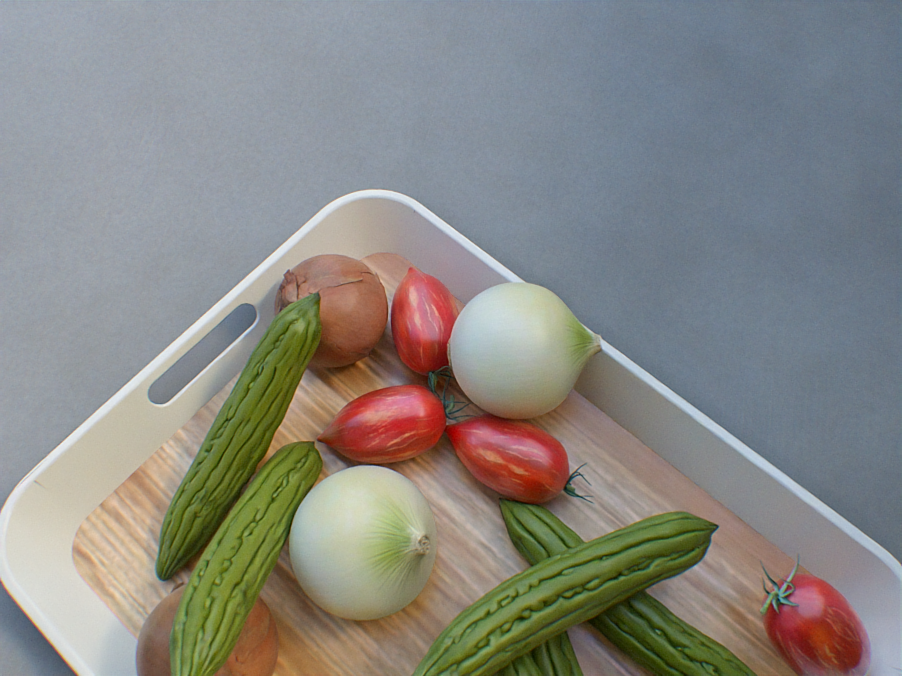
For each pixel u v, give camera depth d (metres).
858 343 0.543
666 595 0.471
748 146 0.614
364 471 0.439
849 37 0.658
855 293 0.559
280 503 0.445
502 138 0.623
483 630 0.387
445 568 0.480
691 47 0.656
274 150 0.623
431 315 0.500
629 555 0.419
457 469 0.505
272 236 0.590
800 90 0.635
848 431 0.517
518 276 0.571
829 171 0.602
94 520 0.498
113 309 0.568
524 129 0.626
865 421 0.520
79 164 0.622
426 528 0.429
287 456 0.477
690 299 0.560
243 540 0.414
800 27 0.663
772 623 0.418
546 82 0.645
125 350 0.554
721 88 0.638
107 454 0.496
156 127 0.635
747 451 0.469
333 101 0.642
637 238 0.582
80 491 0.492
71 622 0.448
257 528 0.423
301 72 0.655
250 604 0.394
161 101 0.646
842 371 0.535
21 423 0.533
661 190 0.599
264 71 0.657
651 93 0.637
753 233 0.581
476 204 0.598
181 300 0.570
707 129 0.621
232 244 0.588
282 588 0.478
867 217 0.584
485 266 0.529
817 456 0.511
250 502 0.438
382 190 0.553
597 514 0.491
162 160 0.621
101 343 0.557
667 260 0.574
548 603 0.403
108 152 0.626
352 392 0.529
